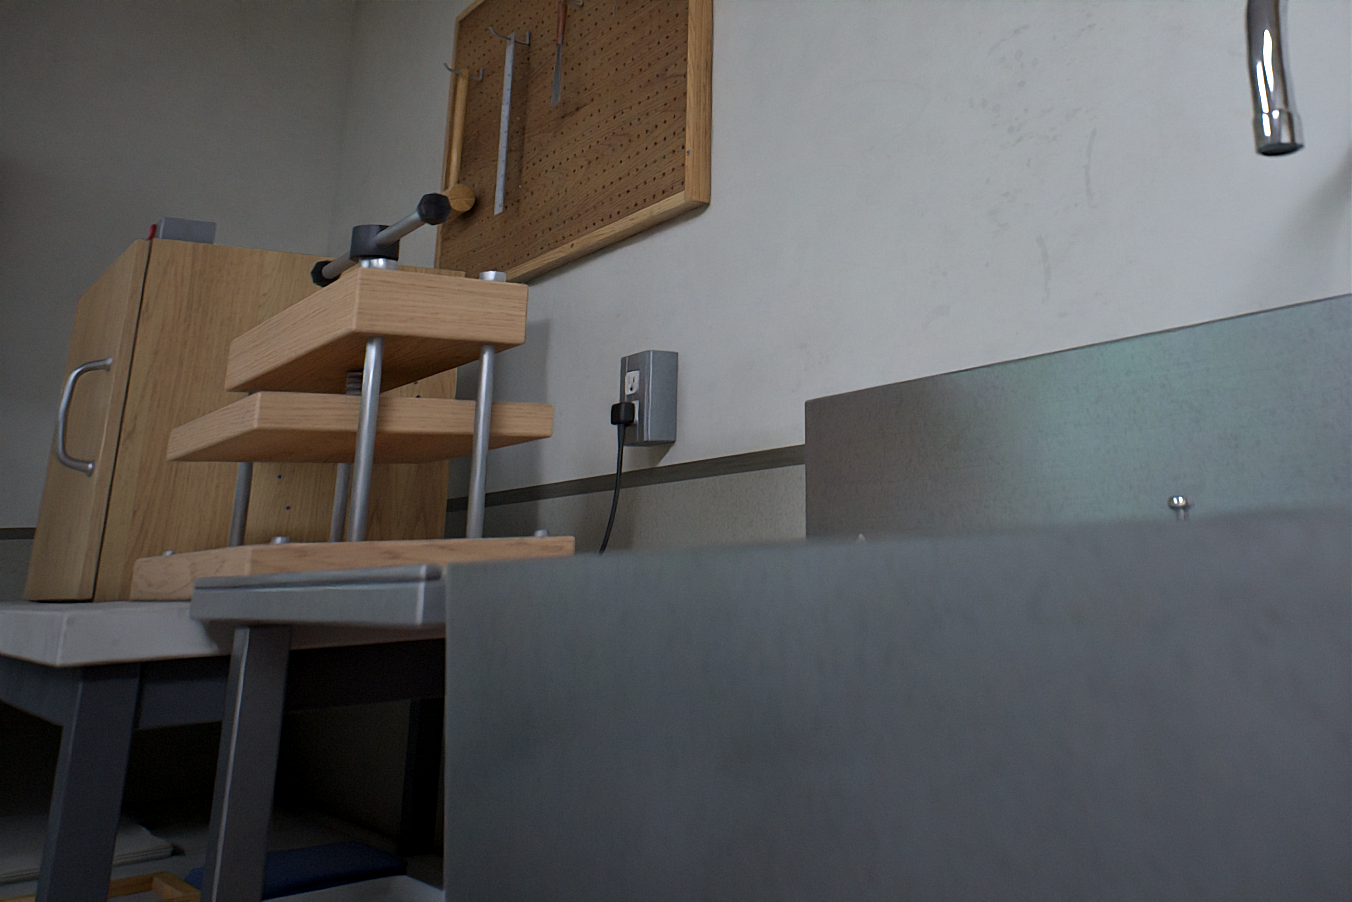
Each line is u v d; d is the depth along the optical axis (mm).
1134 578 295
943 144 1310
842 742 366
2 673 1295
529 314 2024
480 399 1235
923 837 336
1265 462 931
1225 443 961
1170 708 283
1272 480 924
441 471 1767
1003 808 316
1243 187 1013
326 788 2325
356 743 2253
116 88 2770
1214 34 1064
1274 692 264
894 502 1239
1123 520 1021
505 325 1252
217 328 1631
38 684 1118
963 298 1243
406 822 1879
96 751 931
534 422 1301
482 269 2140
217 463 1589
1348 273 928
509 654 538
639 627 460
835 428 1332
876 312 1344
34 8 2708
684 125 1690
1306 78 987
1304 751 257
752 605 409
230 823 893
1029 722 314
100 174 2704
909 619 352
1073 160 1163
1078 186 1152
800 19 1567
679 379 1630
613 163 1832
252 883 892
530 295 2035
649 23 1827
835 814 364
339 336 1184
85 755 926
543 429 1305
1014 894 310
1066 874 299
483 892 527
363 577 684
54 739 2396
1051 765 307
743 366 1521
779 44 1594
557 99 1935
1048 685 311
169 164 2798
